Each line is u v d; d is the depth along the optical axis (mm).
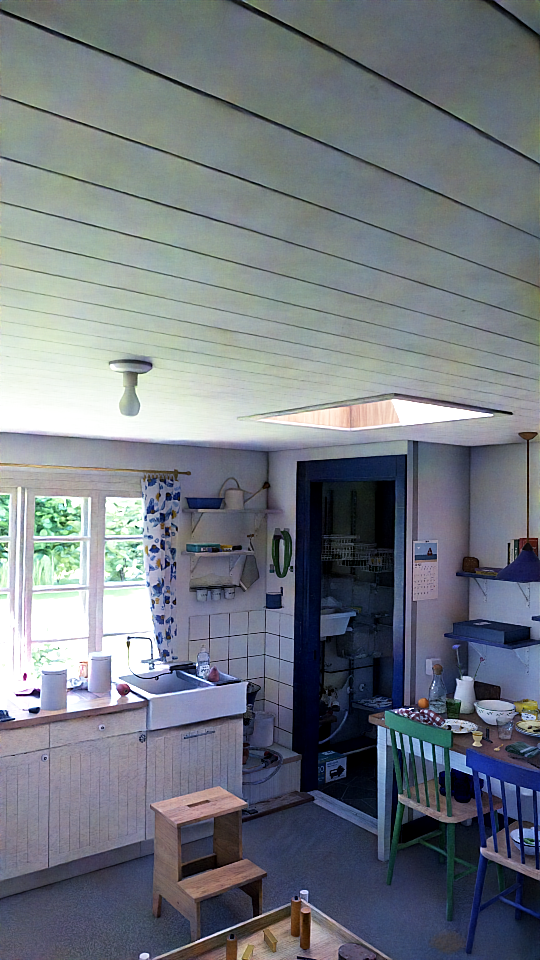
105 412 2906
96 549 4052
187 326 1485
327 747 5044
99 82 618
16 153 747
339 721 5140
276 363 1857
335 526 5152
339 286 1198
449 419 2878
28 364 1914
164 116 674
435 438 3756
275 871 3453
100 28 544
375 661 5351
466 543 4157
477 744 3154
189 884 2860
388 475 3938
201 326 1483
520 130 685
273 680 4718
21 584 3816
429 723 3447
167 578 4272
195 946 1614
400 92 627
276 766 4324
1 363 1903
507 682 3928
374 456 4030
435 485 3996
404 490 3840
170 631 4281
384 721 3538
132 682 4004
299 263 1087
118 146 733
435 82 610
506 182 798
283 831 3895
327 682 5076
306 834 3862
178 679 4185
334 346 1648
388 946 2845
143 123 687
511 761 2959
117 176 802
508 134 693
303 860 3569
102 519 4078
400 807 3335
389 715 3331
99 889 3247
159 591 4193
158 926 2963
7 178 807
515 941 2874
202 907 3119
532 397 2332
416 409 3021
